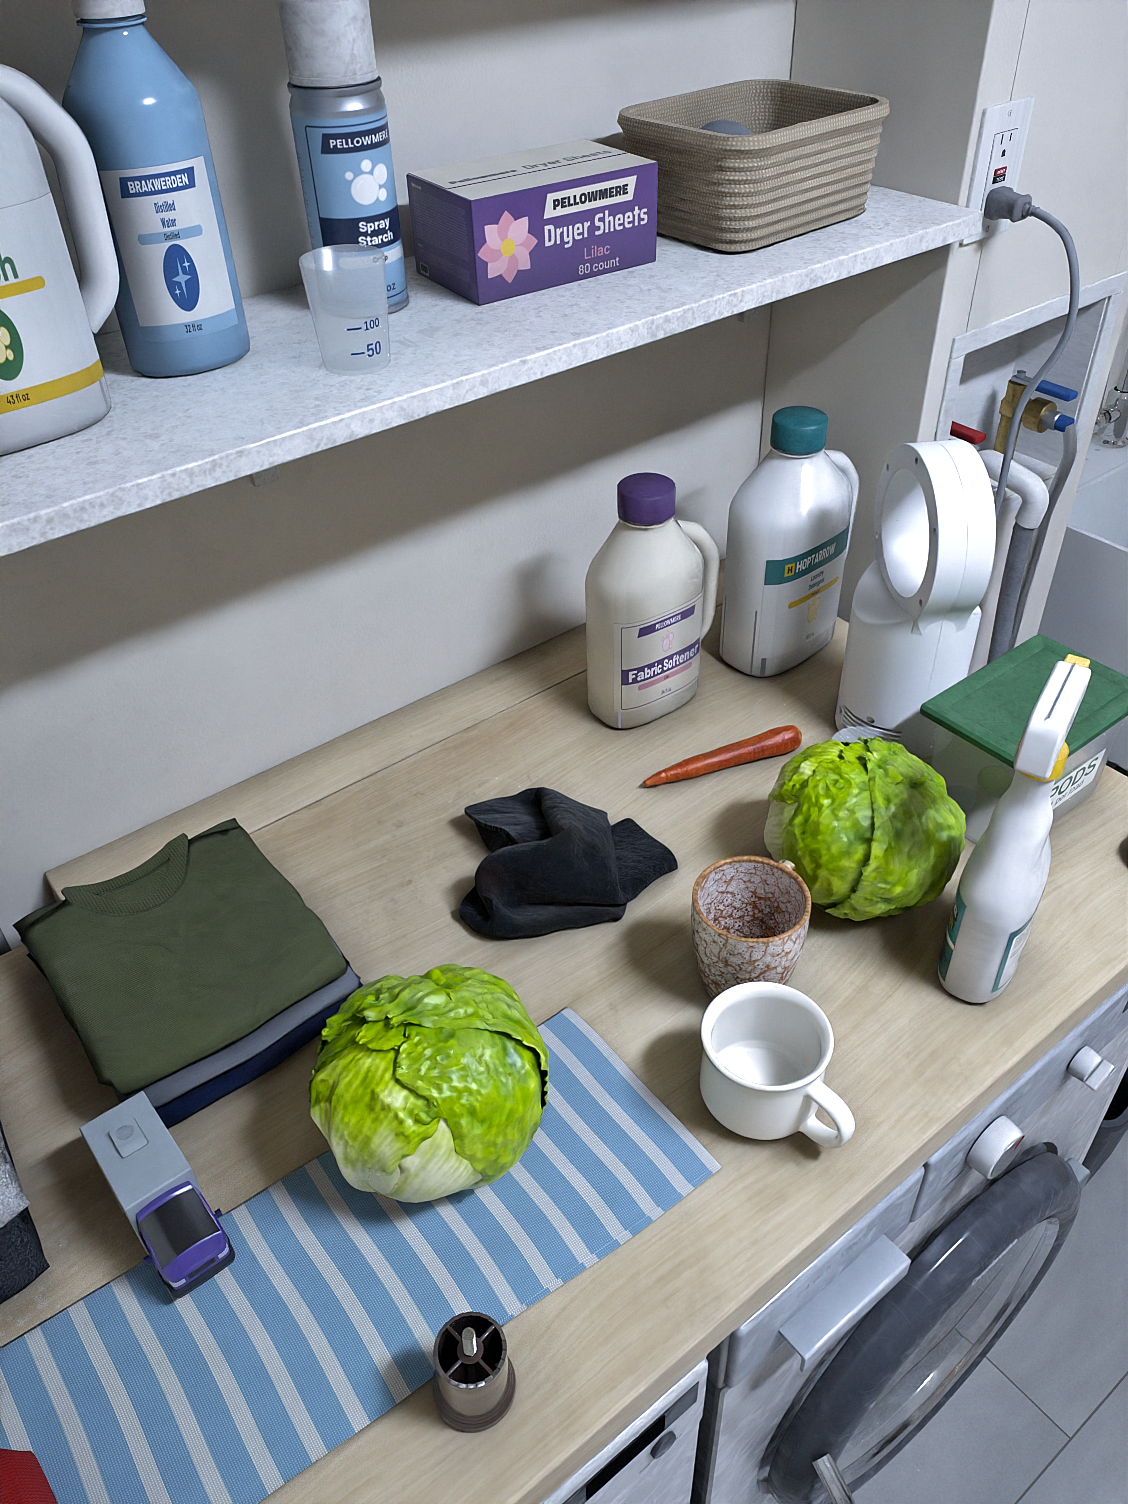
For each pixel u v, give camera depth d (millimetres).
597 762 1155
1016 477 1321
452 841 1074
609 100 1028
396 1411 698
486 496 1165
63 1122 857
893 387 1197
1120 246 1259
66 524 658
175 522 970
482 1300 744
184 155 715
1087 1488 1461
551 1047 892
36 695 969
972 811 1086
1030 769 777
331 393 761
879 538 1107
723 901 931
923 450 996
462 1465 674
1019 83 1024
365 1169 741
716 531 1419
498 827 1029
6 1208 713
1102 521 1763
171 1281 729
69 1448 685
